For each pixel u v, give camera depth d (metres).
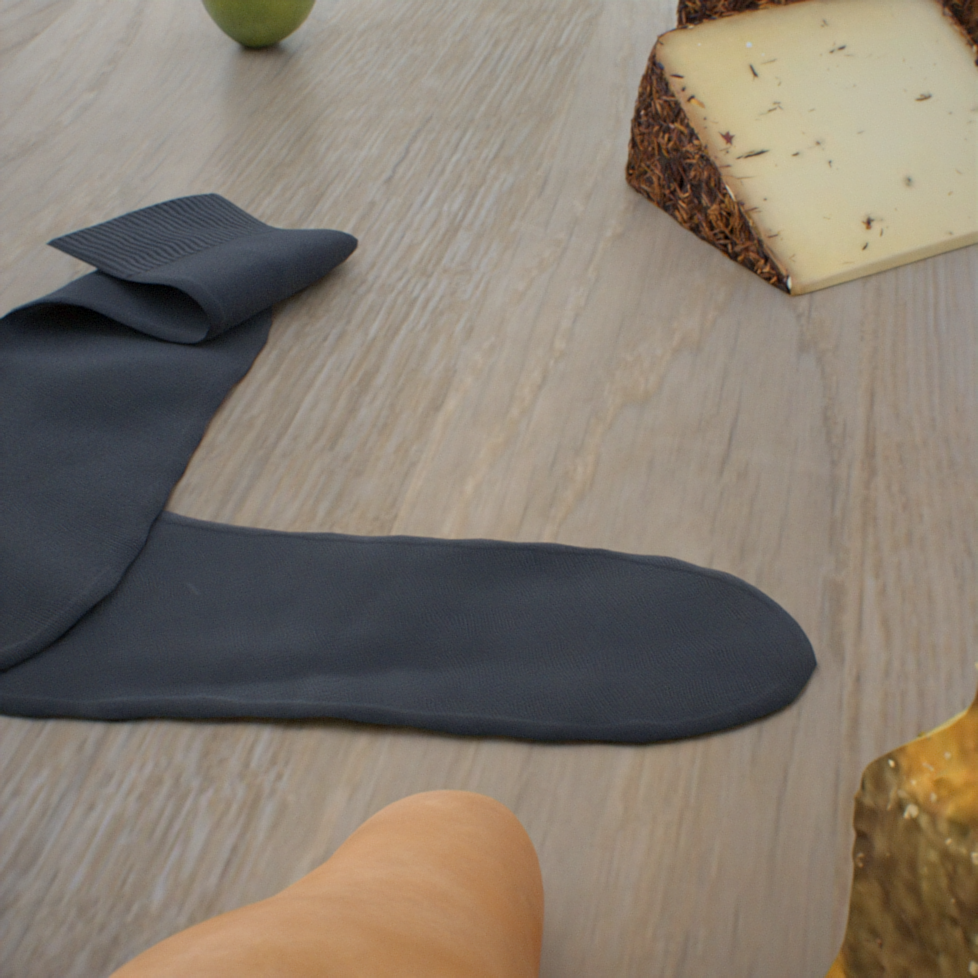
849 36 0.539
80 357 0.456
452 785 0.335
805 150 0.513
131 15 0.678
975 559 0.390
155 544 0.394
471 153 0.570
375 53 0.642
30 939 0.305
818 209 0.503
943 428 0.434
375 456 0.427
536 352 0.466
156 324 0.469
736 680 0.354
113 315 0.468
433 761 0.340
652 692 0.352
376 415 0.442
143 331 0.466
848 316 0.480
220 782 0.336
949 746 0.198
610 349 0.467
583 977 0.297
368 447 0.430
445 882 0.253
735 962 0.299
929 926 0.209
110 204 0.542
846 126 0.521
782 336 0.471
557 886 0.313
